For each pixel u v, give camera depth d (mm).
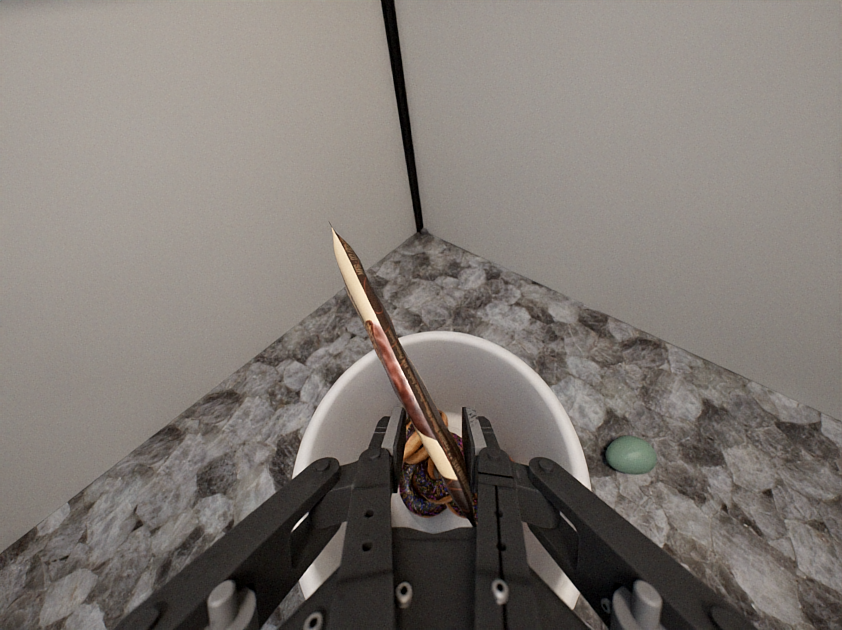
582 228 564
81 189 348
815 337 430
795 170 336
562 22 385
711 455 468
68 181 337
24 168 310
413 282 794
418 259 857
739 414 505
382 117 632
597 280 622
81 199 352
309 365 647
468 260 834
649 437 493
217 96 403
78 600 419
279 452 530
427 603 57
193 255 475
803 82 293
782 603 359
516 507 74
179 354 535
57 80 300
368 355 338
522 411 345
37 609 416
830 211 339
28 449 428
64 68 300
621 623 59
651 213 466
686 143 383
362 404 362
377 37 539
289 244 604
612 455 448
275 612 393
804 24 272
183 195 427
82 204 354
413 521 444
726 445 476
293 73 462
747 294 452
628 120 407
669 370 568
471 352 350
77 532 474
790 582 370
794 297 415
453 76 534
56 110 308
